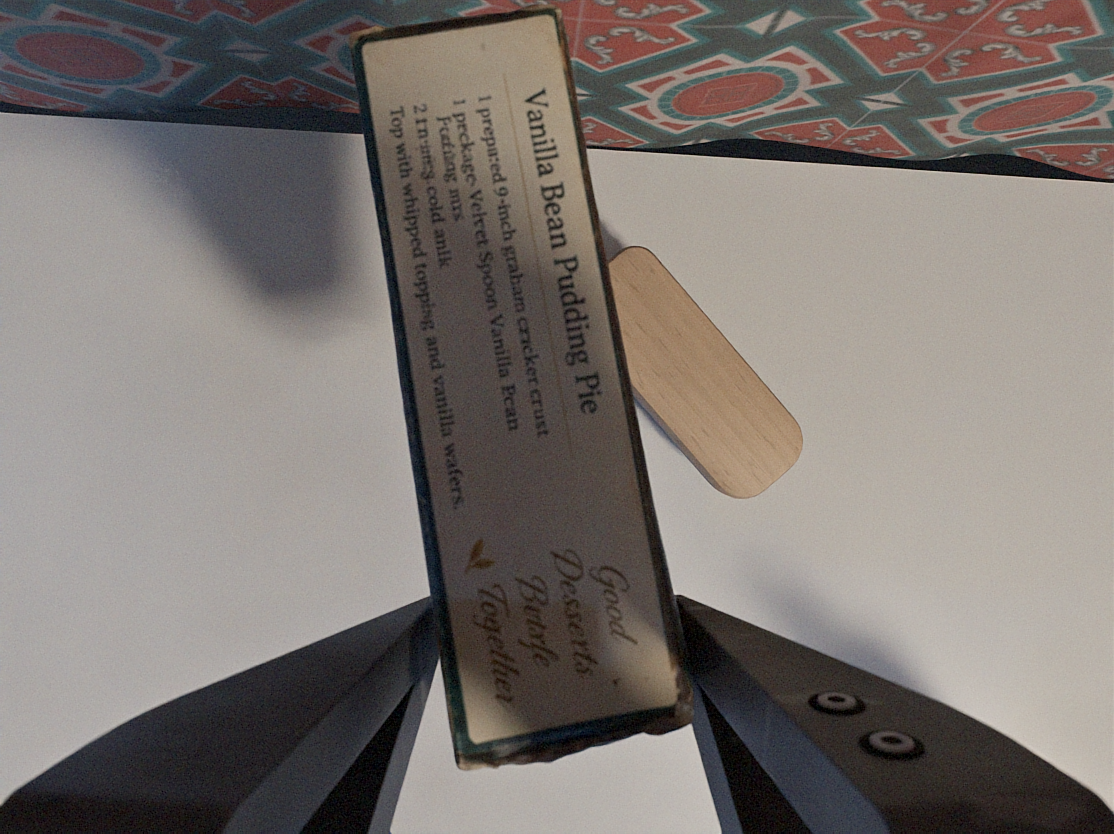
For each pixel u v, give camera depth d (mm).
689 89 255
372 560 309
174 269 305
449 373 119
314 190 307
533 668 115
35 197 302
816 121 291
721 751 115
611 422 119
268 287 306
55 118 303
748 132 307
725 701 111
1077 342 321
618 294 278
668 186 313
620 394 119
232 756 77
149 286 304
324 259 307
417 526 310
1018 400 320
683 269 314
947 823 67
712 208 314
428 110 123
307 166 307
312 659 105
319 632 308
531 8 126
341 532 308
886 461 318
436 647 138
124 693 305
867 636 318
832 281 316
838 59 241
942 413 318
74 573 304
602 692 116
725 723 119
